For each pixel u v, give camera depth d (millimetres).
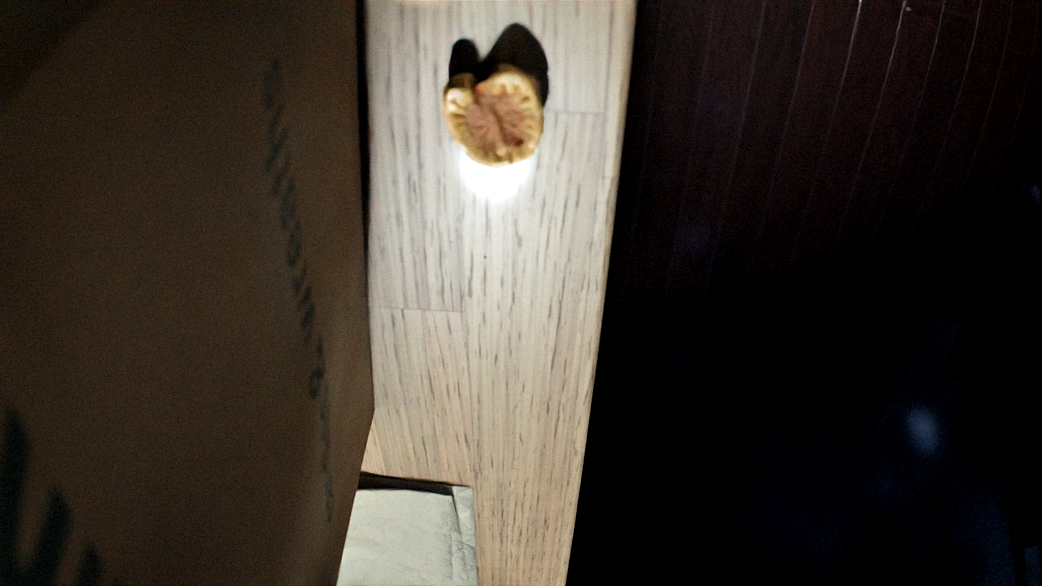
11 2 86
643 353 1623
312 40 163
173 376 114
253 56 126
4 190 60
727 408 1738
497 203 249
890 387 1660
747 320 1536
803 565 2306
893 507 2044
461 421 332
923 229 1337
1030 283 1404
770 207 1336
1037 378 1620
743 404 1725
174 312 111
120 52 80
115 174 85
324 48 172
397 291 280
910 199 1293
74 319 80
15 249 64
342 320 227
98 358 88
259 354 153
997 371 1606
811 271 1433
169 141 100
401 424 337
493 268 269
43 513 73
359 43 212
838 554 2253
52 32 69
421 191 248
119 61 80
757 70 1152
